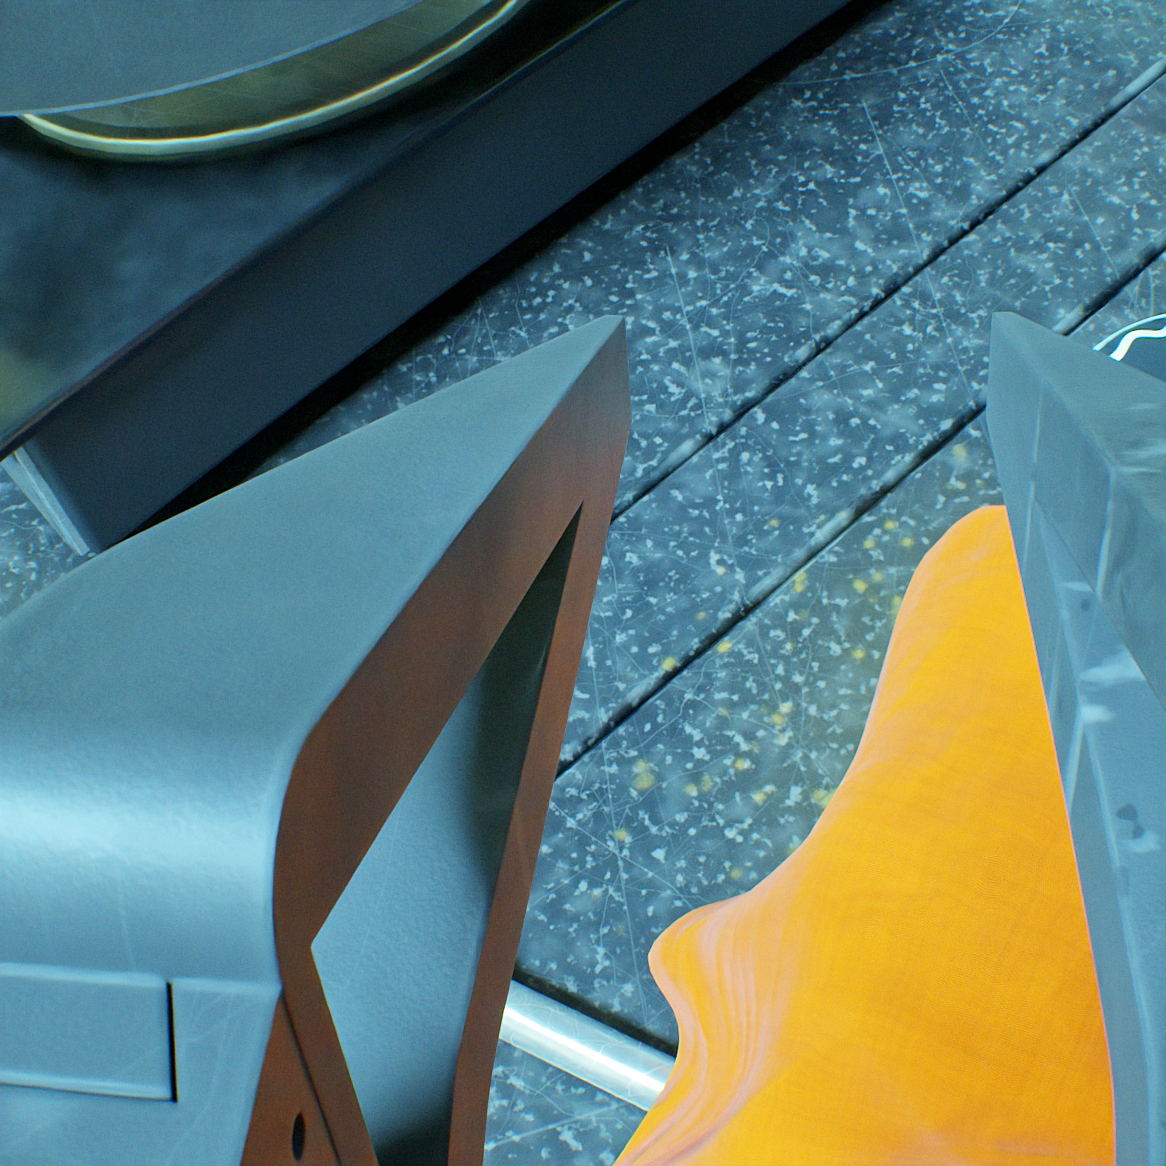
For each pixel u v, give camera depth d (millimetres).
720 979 349
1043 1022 289
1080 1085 282
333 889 83
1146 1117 103
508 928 119
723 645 461
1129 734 116
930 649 333
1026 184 538
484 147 503
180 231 473
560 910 428
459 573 100
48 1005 76
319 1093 82
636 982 413
